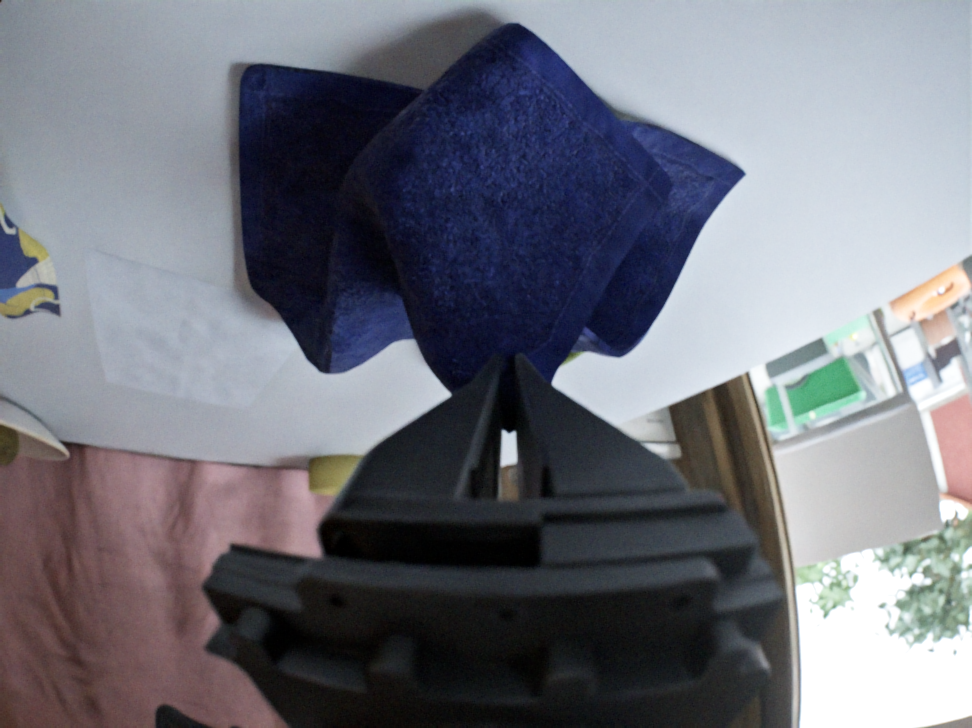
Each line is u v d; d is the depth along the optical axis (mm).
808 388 2521
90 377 245
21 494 337
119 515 438
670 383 433
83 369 230
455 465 62
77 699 252
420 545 51
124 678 325
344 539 53
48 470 391
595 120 111
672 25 89
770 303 273
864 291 263
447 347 134
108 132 85
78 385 253
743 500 1188
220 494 566
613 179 123
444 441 70
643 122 127
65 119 70
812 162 139
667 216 169
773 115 118
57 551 352
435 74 105
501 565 53
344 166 130
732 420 1277
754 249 206
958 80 65
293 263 174
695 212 166
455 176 110
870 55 78
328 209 148
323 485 555
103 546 401
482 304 128
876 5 57
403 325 206
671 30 91
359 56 94
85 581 358
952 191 134
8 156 65
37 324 162
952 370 2258
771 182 154
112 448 462
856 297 273
